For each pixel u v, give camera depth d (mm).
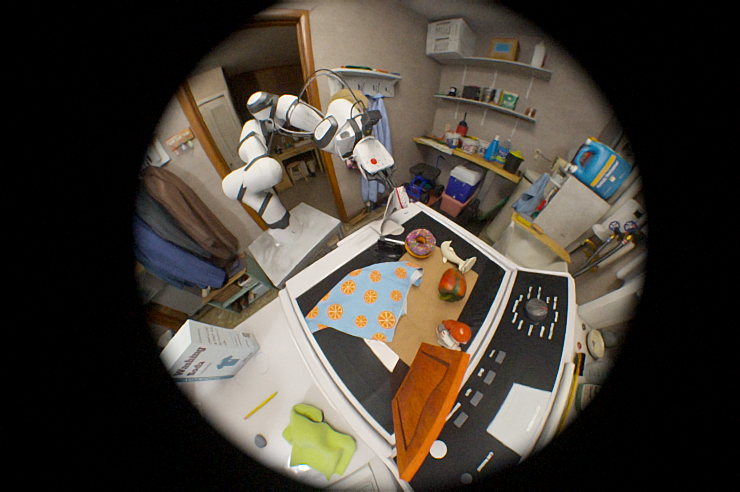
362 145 335
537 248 706
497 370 187
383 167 360
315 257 1464
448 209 1972
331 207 2063
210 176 504
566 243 554
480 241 464
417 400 121
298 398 187
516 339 218
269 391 179
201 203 498
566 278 235
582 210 408
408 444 64
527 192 665
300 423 122
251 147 320
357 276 354
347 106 304
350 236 477
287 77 1390
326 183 2583
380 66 790
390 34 576
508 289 348
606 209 281
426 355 206
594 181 301
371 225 494
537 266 744
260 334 271
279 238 543
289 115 337
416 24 554
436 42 693
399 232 489
